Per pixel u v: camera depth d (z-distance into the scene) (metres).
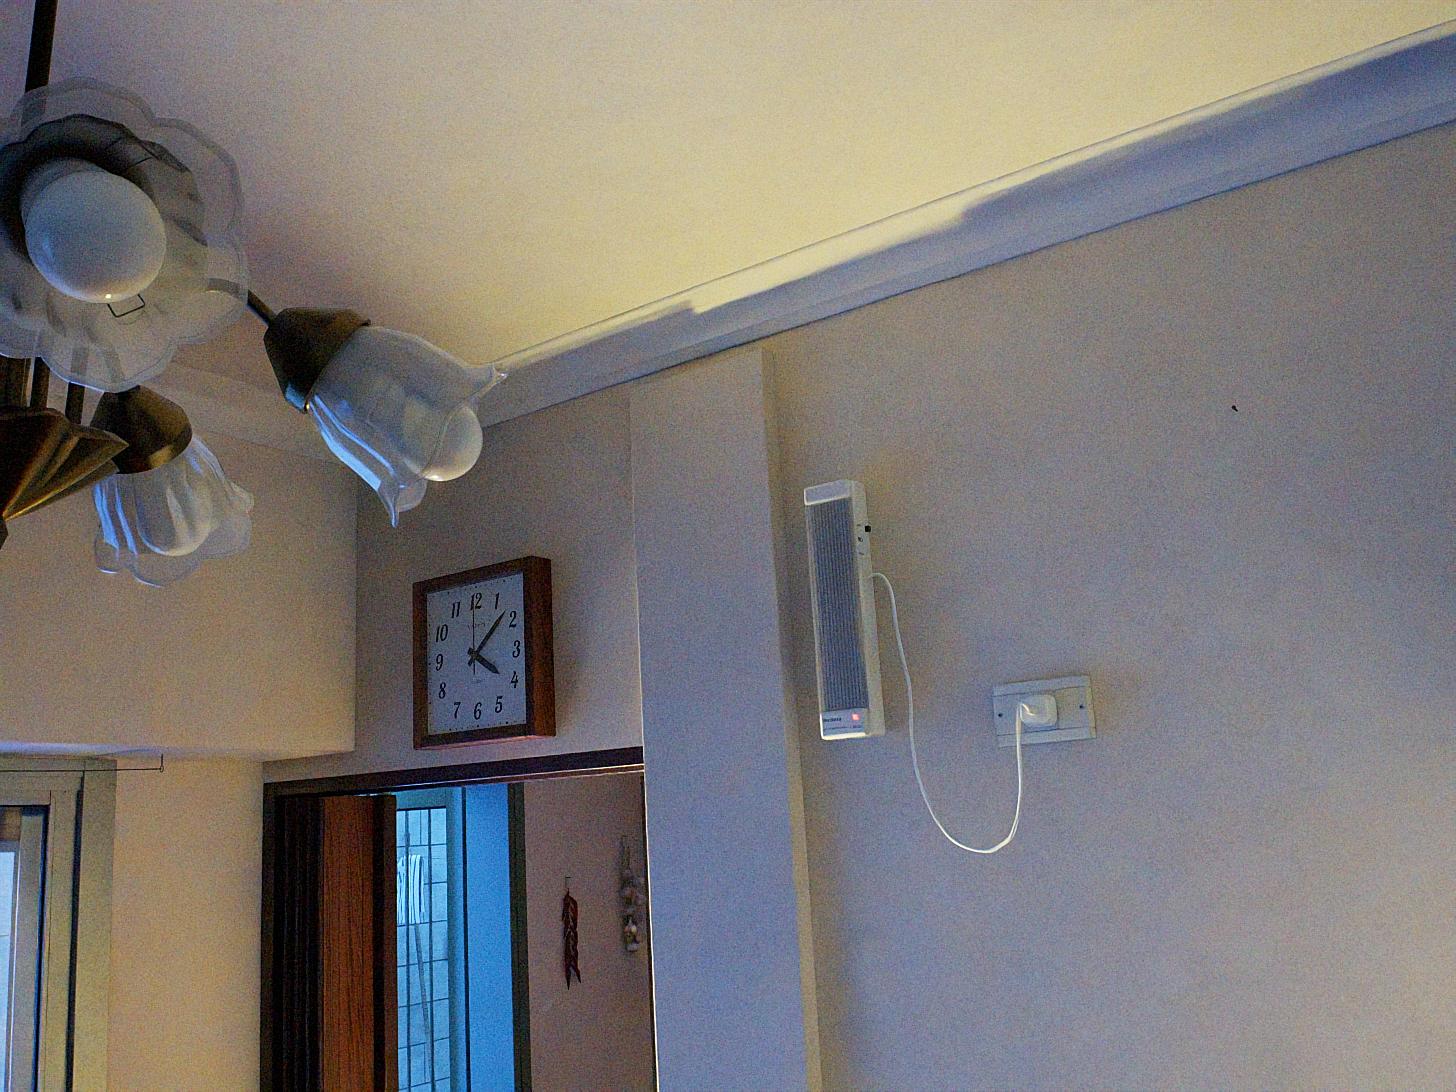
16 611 1.671
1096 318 1.436
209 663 1.907
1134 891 1.311
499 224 1.499
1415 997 1.138
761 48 1.181
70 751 1.879
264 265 1.565
